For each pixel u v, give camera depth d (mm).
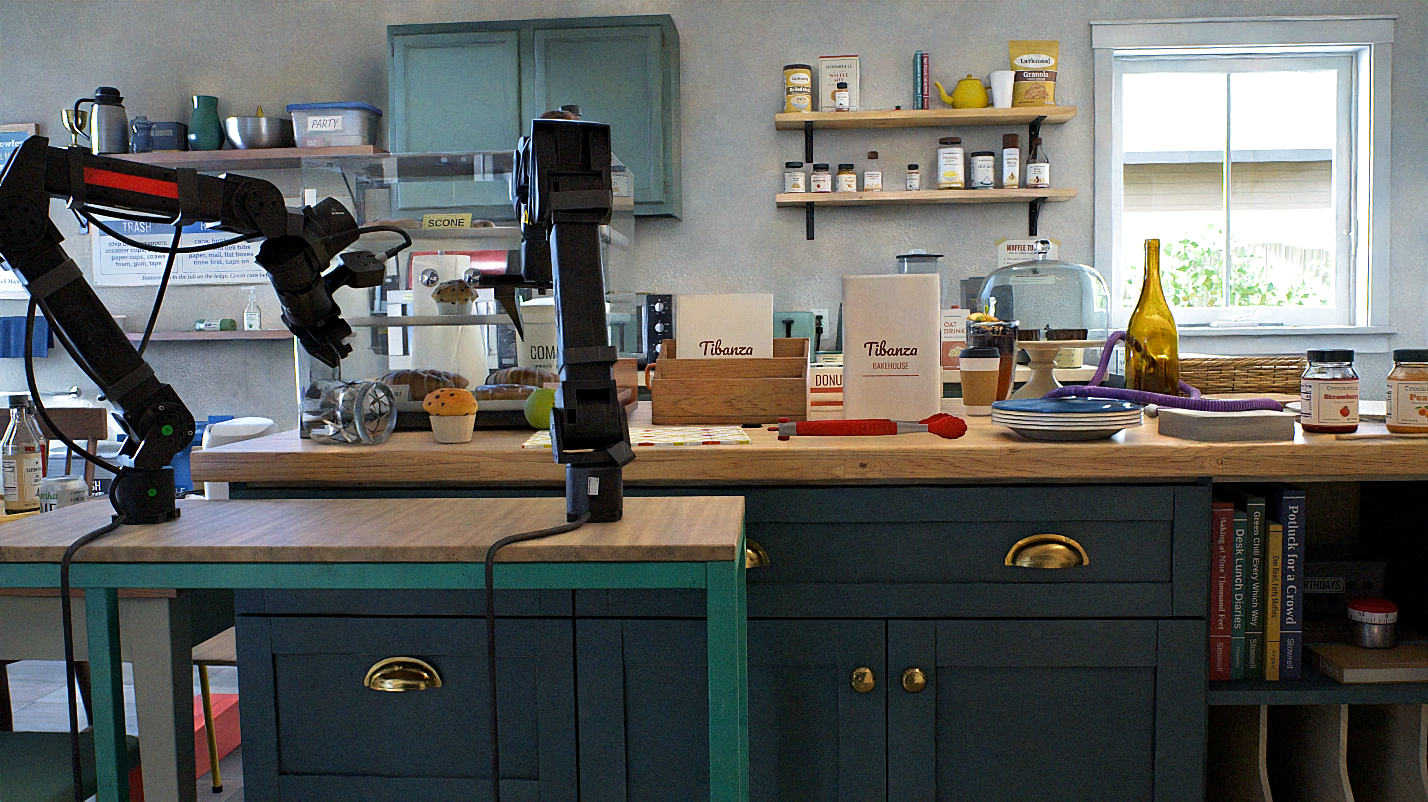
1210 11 4223
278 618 1563
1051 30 4268
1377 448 1426
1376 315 4235
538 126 1347
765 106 4361
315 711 1576
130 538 1205
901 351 1678
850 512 1499
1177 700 1484
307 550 1152
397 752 1572
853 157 4350
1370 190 4219
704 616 1522
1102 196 4278
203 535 1218
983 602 1494
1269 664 1537
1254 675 1551
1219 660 1541
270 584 1158
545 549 1140
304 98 4483
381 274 1483
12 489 1991
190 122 4350
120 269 4573
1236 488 1635
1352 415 1541
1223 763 1739
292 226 1372
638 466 1494
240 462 1531
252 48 4485
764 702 1531
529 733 1556
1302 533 1528
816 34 4330
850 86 4225
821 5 4322
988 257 4339
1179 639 1479
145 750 1666
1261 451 1437
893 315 1675
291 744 1582
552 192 1330
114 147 4369
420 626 1549
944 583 1497
